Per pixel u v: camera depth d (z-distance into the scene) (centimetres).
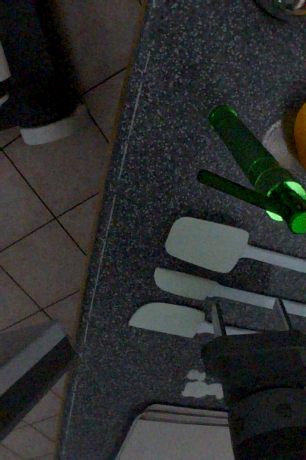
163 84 38.6
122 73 120.3
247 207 46.3
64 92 104.1
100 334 54.3
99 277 49.6
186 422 64.4
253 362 41.9
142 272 49.7
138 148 41.7
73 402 61.7
